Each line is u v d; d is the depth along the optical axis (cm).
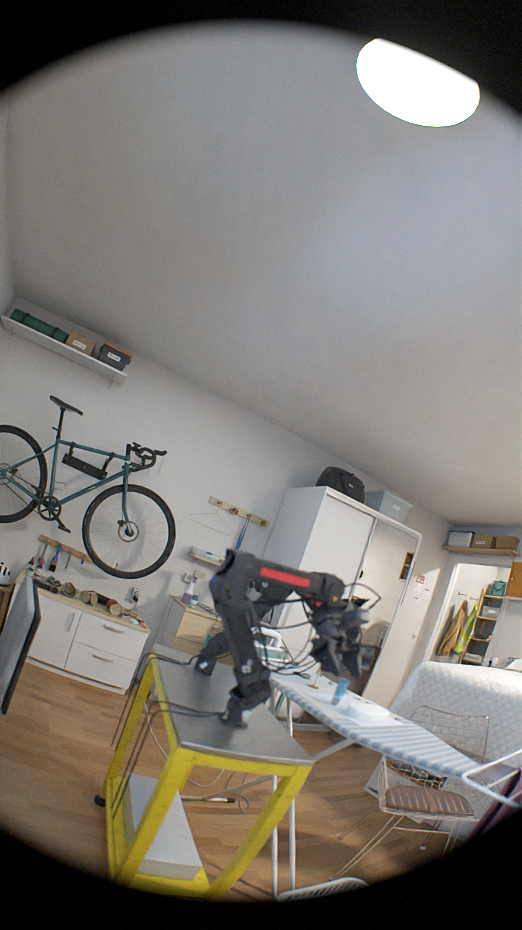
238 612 81.9
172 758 61.6
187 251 179.9
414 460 324.7
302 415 326.5
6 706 89.2
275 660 160.6
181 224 161.3
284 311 203.9
